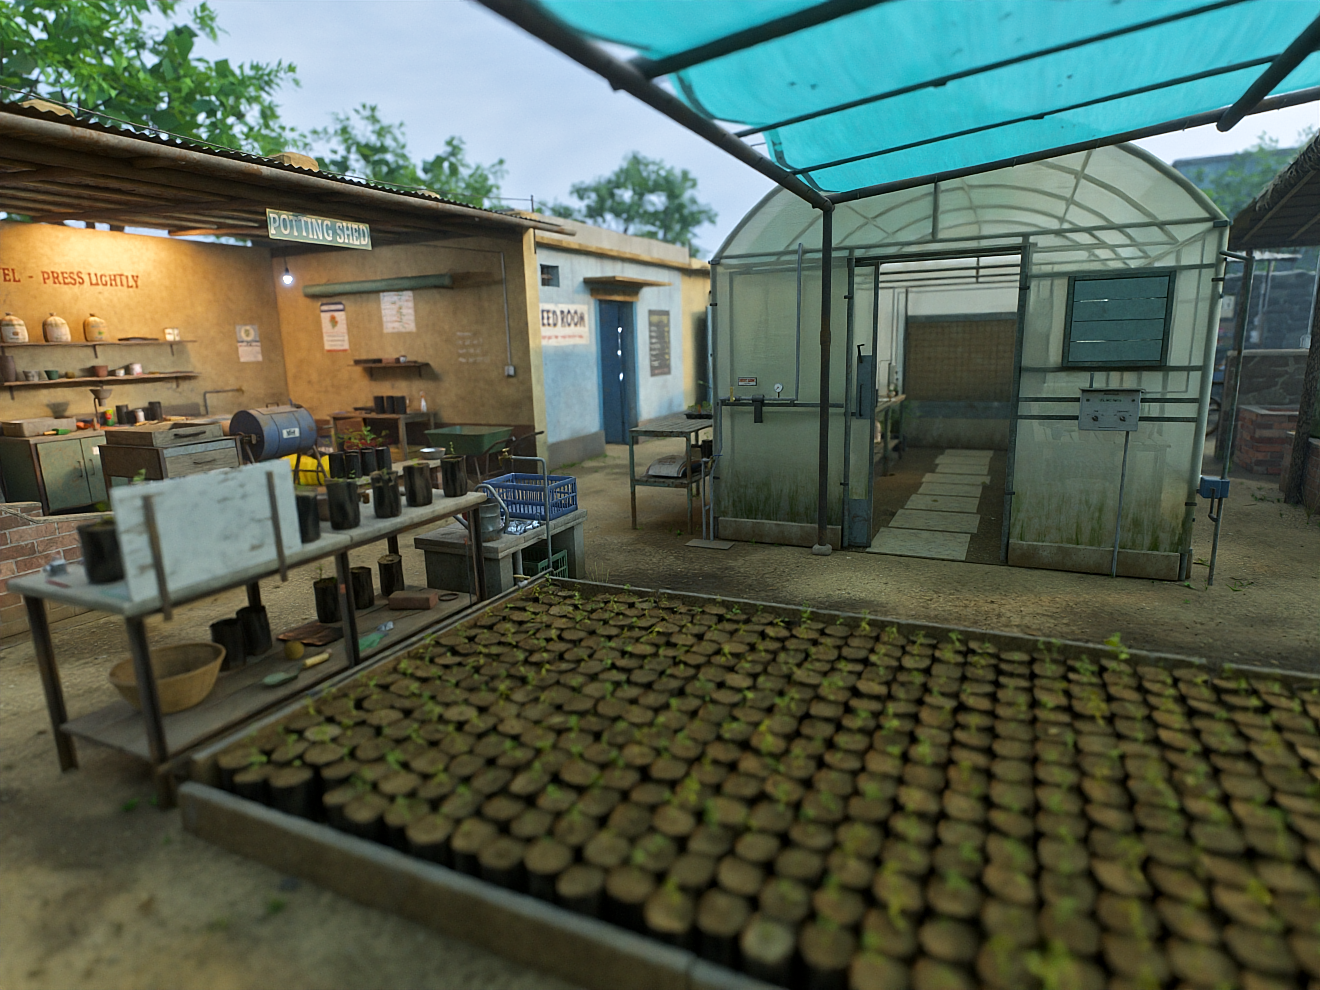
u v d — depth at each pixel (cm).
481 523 411.0
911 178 456.5
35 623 269.5
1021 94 306.3
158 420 787.5
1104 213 431.4
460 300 842.8
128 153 455.9
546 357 874.9
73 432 724.4
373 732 264.4
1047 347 457.2
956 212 463.8
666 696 282.9
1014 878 184.4
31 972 189.5
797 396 521.9
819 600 438.3
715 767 238.6
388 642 344.6
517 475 500.2
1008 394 933.9
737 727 260.3
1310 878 182.9
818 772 231.5
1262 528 560.9
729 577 484.3
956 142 379.4
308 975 186.7
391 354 902.3
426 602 381.3
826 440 512.2
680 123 275.6
